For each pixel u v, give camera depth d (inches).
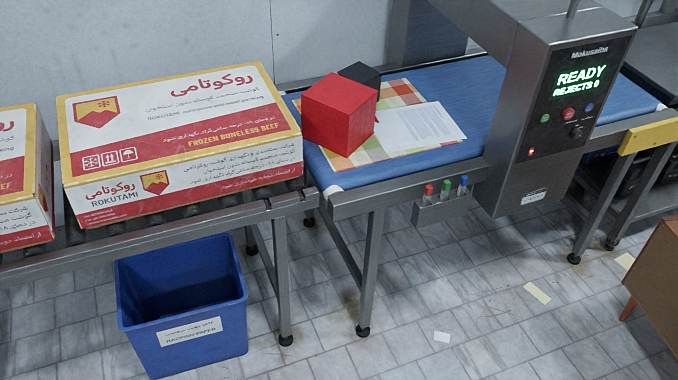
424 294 87.25
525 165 62.74
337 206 59.86
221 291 83.49
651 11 105.37
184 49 74.53
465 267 91.52
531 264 92.46
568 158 65.17
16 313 82.27
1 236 51.26
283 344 79.44
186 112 59.57
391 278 89.34
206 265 78.84
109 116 58.59
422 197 64.61
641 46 87.81
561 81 55.34
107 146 54.95
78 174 51.82
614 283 90.10
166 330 67.89
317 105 62.89
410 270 90.67
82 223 54.29
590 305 86.76
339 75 66.70
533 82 54.71
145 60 73.46
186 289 80.66
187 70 76.73
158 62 74.34
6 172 51.70
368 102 63.69
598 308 86.40
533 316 84.91
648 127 71.97
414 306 85.53
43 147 58.36
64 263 54.14
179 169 54.57
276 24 77.30
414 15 75.78
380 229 65.73
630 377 77.97
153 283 77.63
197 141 56.01
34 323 81.13
